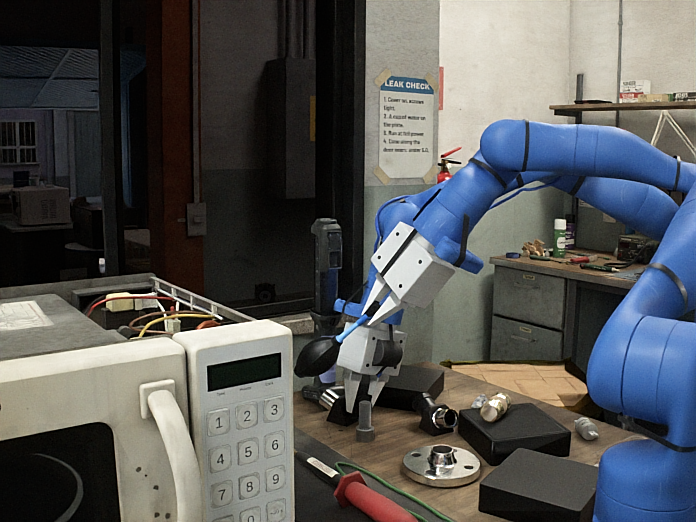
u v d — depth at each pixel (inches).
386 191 55.83
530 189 46.85
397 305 39.34
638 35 129.43
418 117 56.74
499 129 35.41
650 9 126.66
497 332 132.67
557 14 139.17
